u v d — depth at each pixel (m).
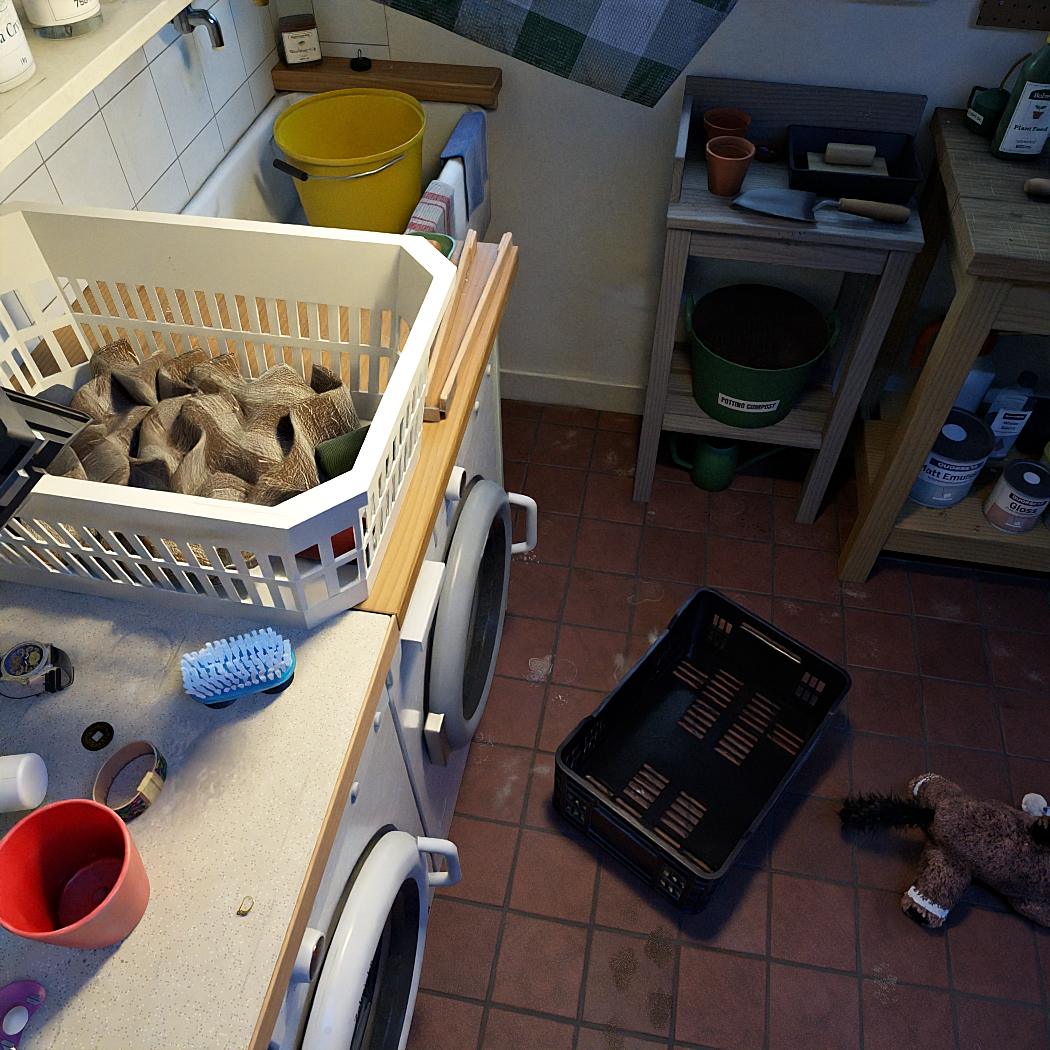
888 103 1.634
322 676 0.867
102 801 0.775
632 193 1.918
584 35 0.329
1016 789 1.708
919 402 1.604
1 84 0.813
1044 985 1.483
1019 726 1.794
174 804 0.784
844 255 1.590
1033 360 2.046
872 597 2.005
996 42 1.554
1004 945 1.525
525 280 2.146
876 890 1.591
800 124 1.696
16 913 0.657
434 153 1.827
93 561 0.852
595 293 2.136
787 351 1.961
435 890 1.599
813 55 1.631
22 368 1.173
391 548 0.969
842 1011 1.464
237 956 0.702
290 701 0.850
